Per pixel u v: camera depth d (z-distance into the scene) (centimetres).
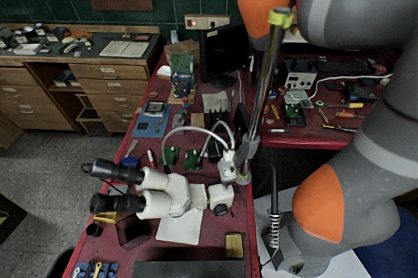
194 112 107.6
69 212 151.7
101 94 157.0
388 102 29.0
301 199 48.0
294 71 112.6
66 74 169.5
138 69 137.3
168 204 46.2
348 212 40.0
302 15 36.8
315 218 44.7
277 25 35.9
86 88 152.2
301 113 100.9
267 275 70.8
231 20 152.0
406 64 24.7
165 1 144.6
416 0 28.5
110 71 139.4
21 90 157.1
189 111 103.5
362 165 36.5
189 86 113.4
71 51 140.8
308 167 178.2
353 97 112.1
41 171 175.3
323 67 134.0
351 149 39.2
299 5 37.3
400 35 31.4
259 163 180.9
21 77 147.5
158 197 44.9
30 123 187.6
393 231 43.3
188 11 148.8
